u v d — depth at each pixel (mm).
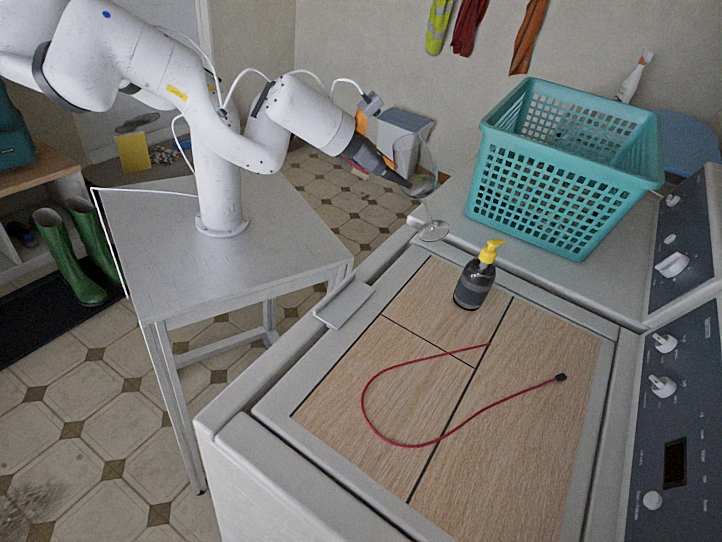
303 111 618
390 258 946
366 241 2481
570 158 874
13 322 1720
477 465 606
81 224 1793
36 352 1637
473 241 1038
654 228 1206
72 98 546
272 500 579
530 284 942
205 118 604
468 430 646
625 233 1174
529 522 558
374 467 583
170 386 920
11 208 2074
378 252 950
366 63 2987
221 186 879
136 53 551
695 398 611
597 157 1316
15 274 1881
